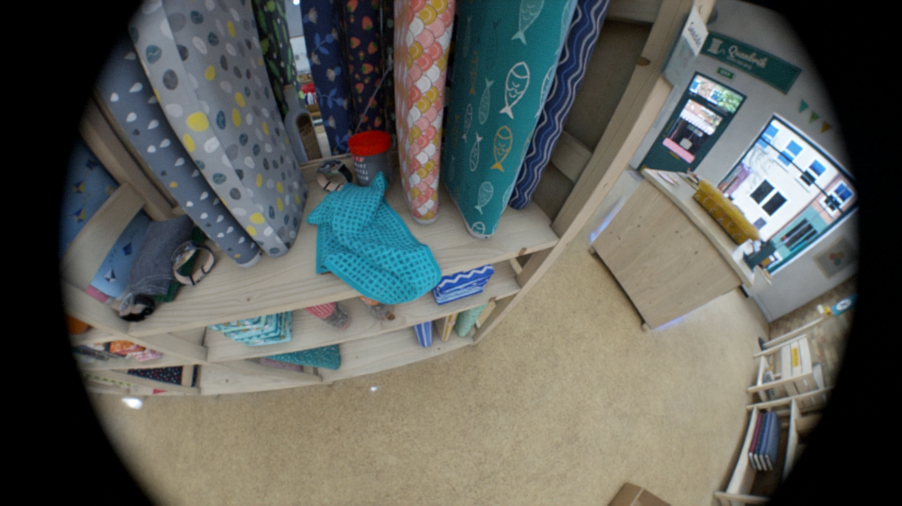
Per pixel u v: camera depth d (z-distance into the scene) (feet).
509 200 1.197
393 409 2.811
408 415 2.784
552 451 2.494
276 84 0.861
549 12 0.303
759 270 4.637
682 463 1.854
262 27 0.557
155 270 0.418
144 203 0.504
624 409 2.916
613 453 2.348
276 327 0.956
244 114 0.448
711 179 7.329
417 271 0.813
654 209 3.601
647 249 3.946
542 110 0.759
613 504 1.615
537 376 3.420
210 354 0.839
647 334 4.082
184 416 1.442
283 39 0.790
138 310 0.383
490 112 0.602
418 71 0.492
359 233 0.875
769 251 1.598
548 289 4.741
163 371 1.182
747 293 5.309
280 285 0.716
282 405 2.388
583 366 3.566
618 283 5.097
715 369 3.252
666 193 3.188
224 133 0.373
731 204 2.224
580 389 3.251
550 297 4.602
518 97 0.497
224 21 0.225
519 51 0.402
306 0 0.485
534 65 0.417
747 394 2.464
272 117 0.654
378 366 2.856
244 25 0.318
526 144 0.634
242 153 0.468
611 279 5.164
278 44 0.750
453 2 0.359
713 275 2.462
